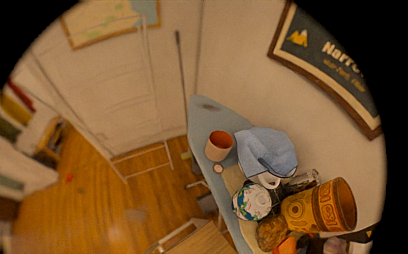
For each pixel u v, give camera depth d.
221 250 0.283
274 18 0.125
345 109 0.110
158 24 0.369
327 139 0.202
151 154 1.409
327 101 0.158
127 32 0.362
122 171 1.292
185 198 1.165
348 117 0.114
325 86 0.137
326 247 0.089
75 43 0.257
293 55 0.173
